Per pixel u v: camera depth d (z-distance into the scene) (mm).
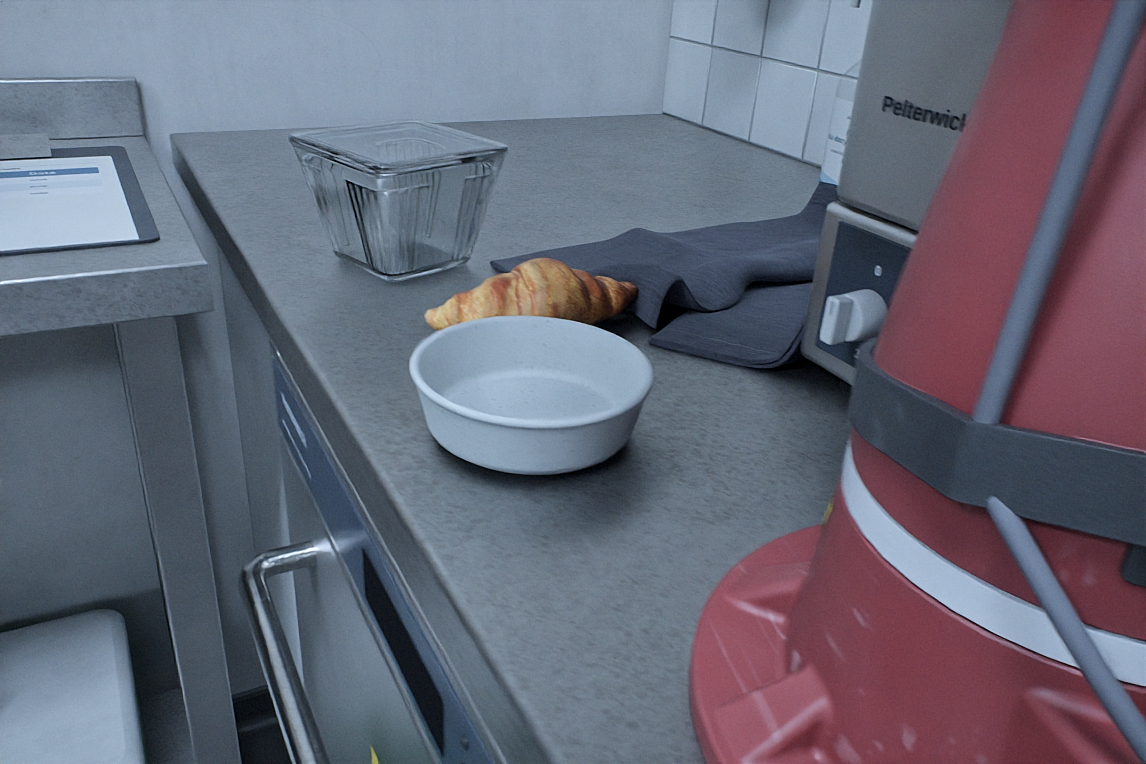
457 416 406
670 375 528
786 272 651
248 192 813
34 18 905
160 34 961
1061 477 197
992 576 218
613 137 1120
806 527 399
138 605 1232
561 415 463
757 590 330
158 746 1145
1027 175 204
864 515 255
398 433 451
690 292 588
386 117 1110
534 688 306
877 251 463
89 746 911
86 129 952
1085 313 193
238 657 1345
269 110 1044
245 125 1039
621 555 373
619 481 423
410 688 441
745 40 1108
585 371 495
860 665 257
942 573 229
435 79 1119
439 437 429
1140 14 166
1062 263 197
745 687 298
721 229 779
